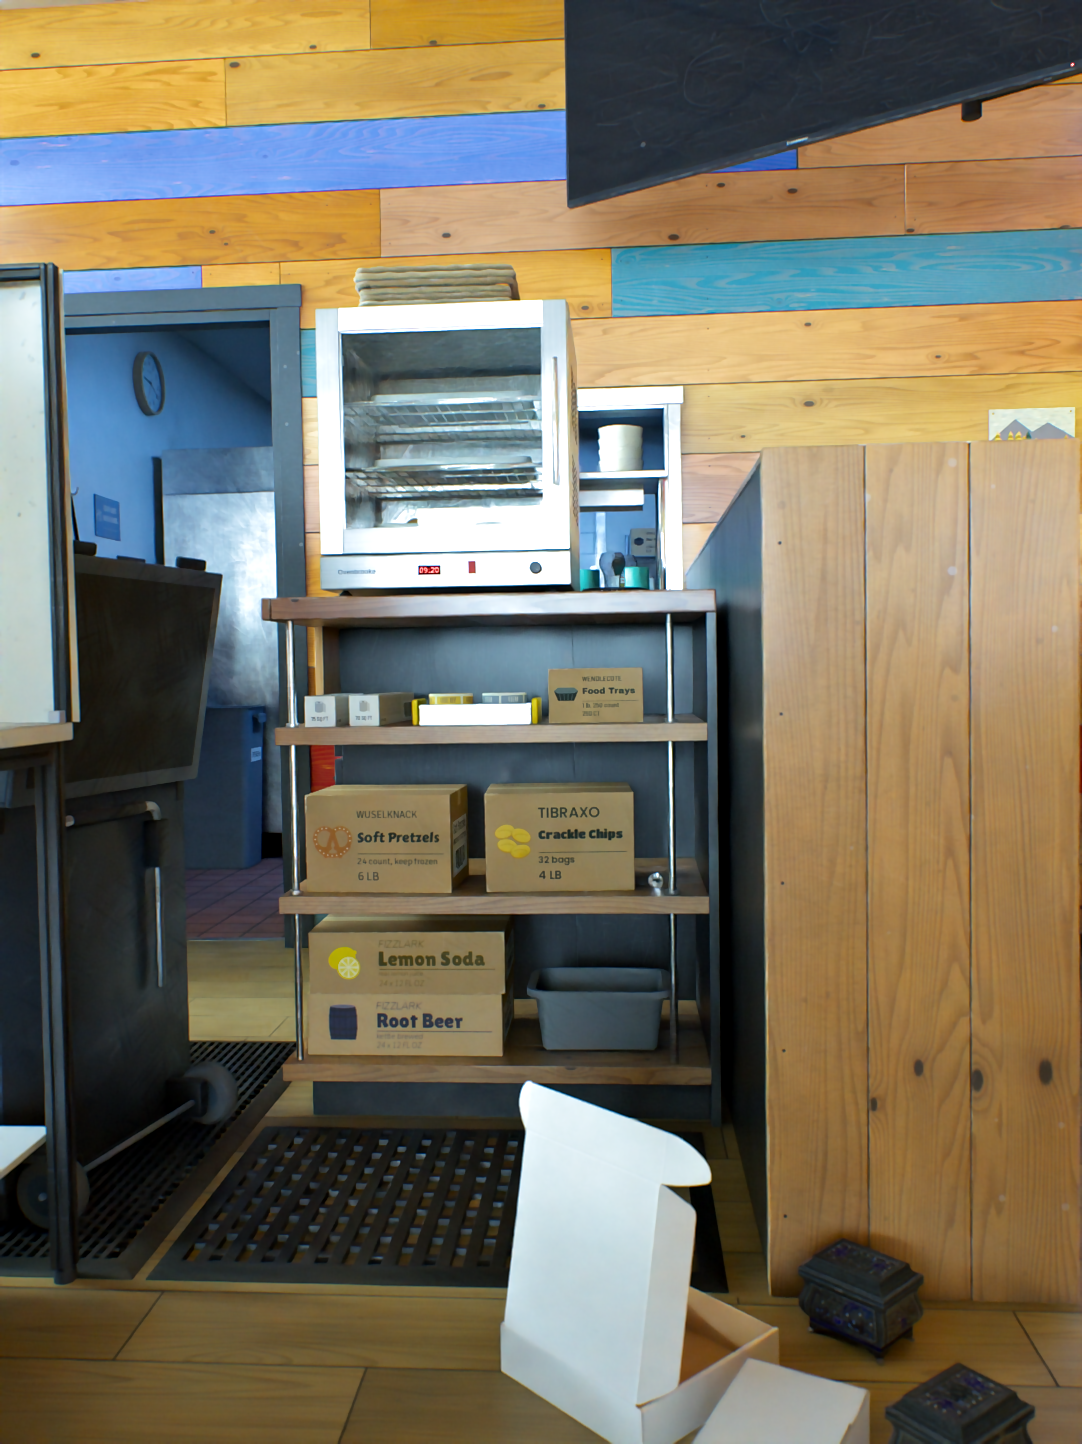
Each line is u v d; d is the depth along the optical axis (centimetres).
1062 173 374.0
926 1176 171.5
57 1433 145.2
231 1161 225.7
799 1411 131.0
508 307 235.2
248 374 720.9
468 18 385.8
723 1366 147.1
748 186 381.4
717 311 383.6
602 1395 142.4
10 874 197.1
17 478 182.6
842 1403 132.2
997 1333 163.7
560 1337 148.3
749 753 197.9
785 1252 173.5
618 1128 146.2
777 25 298.0
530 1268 153.7
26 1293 178.4
